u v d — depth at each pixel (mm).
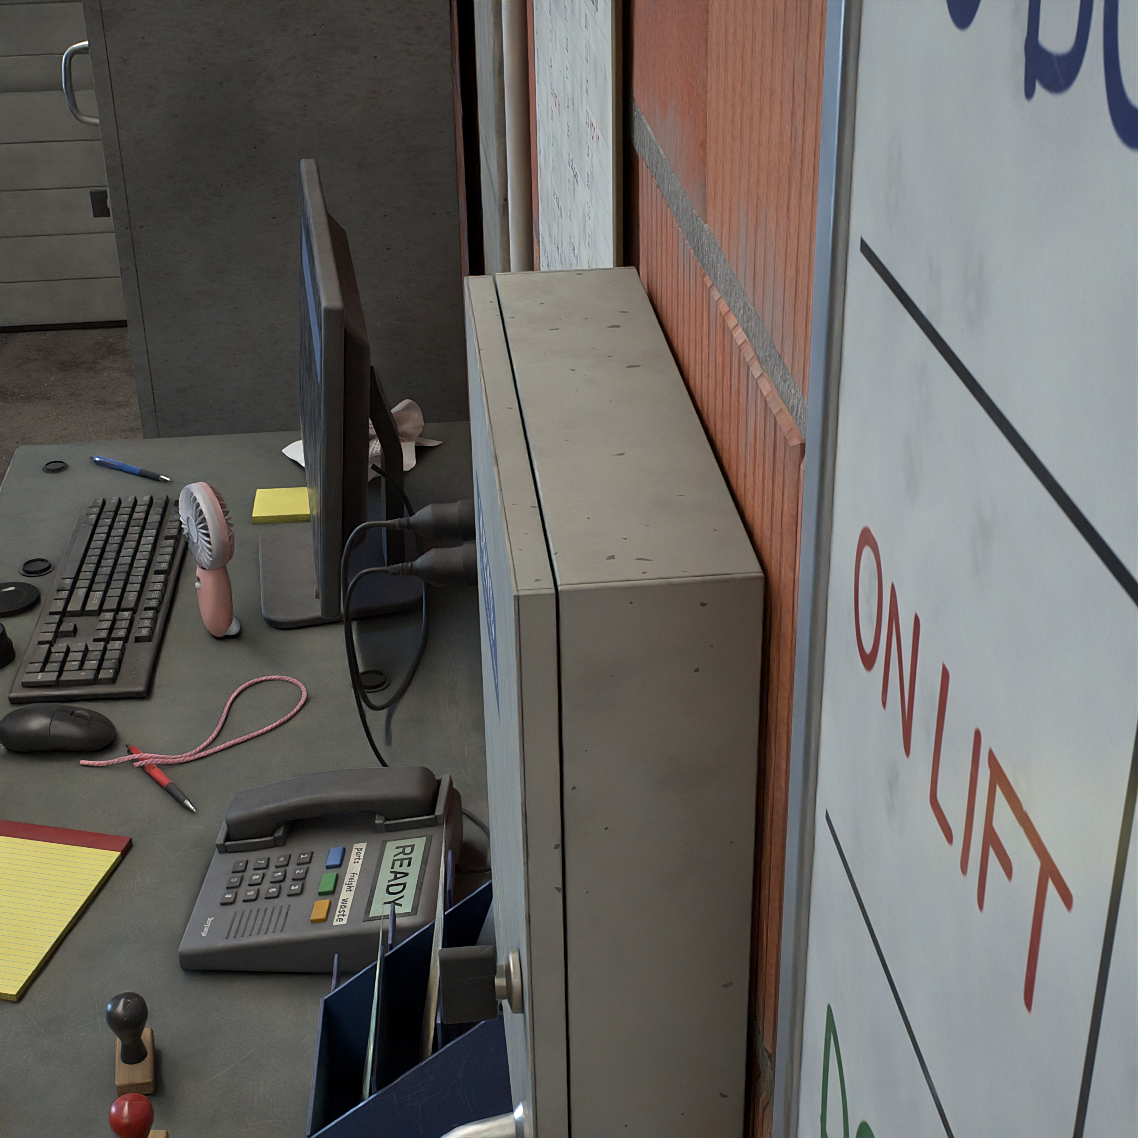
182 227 2361
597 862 601
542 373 705
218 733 1761
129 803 1660
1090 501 256
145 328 2419
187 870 1570
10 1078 1350
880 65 351
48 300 4857
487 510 710
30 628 1950
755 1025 656
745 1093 690
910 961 371
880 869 391
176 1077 1348
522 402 681
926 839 353
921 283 332
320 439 1702
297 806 1529
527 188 1417
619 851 599
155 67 2262
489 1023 1135
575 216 1038
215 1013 1409
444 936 1239
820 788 447
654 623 560
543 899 605
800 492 524
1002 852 306
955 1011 340
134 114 2287
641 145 810
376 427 1934
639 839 598
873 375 371
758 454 579
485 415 673
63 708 1739
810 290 492
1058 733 275
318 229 1833
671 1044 642
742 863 607
